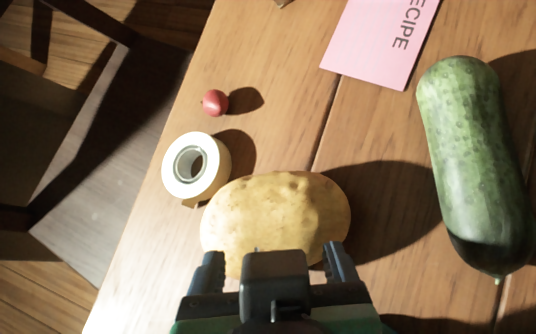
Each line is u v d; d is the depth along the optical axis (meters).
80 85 1.566
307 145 0.382
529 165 0.337
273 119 0.400
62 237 0.802
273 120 0.400
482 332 0.298
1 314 1.371
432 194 0.336
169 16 1.528
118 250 0.411
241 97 0.419
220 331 0.170
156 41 0.876
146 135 0.811
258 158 0.393
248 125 0.407
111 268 0.407
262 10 0.443
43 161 1.000
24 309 1.349
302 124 0.389
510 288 0.301
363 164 0.361
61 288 1.329
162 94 0.829
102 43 1.594
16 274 1.400
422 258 0.324
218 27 0.454
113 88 0.874
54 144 1.003
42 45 1.697
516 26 0.355
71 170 0.844
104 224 0.781
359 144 0.367
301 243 0.299
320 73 0.399
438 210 0.331
